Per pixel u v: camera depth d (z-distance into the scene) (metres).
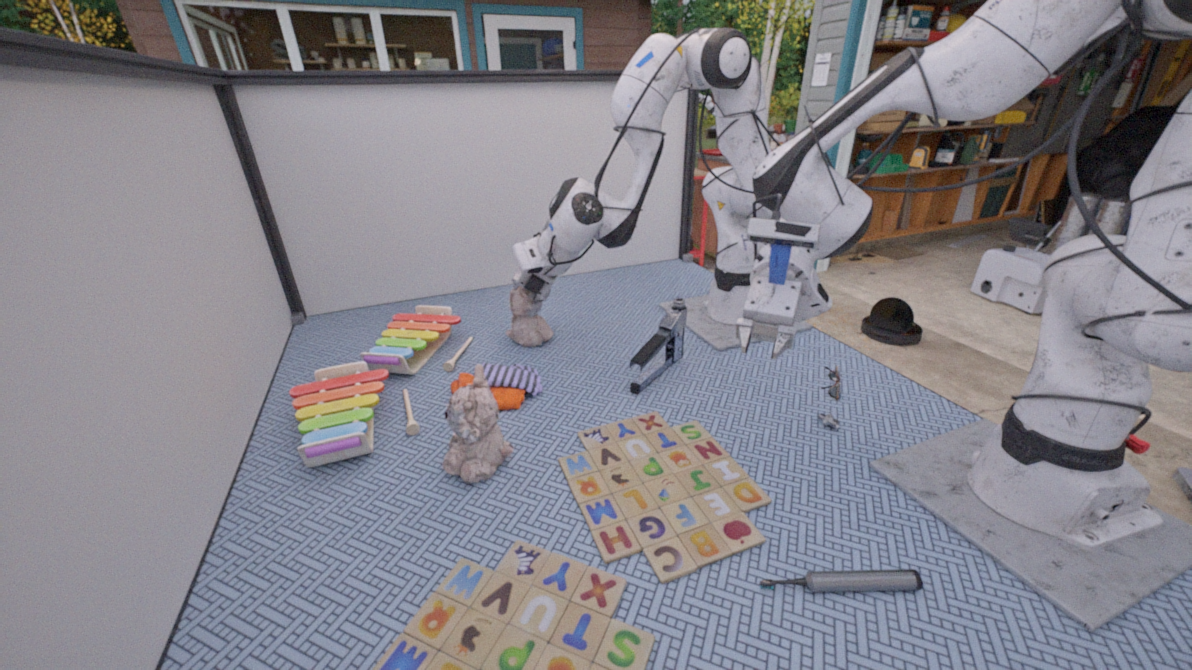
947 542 0.662
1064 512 0.643
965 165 4.194
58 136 0.549
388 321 1.341
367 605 0.591
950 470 0.773
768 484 0.767
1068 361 0.616
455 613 0.573
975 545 0.654
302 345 1.219
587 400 0.985
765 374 1.064
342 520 0.711
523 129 1.403
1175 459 1.955
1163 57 4.771
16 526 0.404
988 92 0.542
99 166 0.610
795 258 0.706
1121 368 0.594
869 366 1.087
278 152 1.198
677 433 0.874
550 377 1.066
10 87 0.496
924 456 0.803
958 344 2.847
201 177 0.911
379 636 0.557
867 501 0.730
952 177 4.682
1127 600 0.577
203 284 0.828
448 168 1.368
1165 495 1.785
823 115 0.651
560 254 0.963
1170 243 0.495
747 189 1.098
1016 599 0.588
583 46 4.497
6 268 0.445
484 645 0.539
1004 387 2.432
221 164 1.029
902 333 2.838
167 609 0.568
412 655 0.532
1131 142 4.490
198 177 0.898
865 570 0.602
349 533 0.690
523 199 1.489
